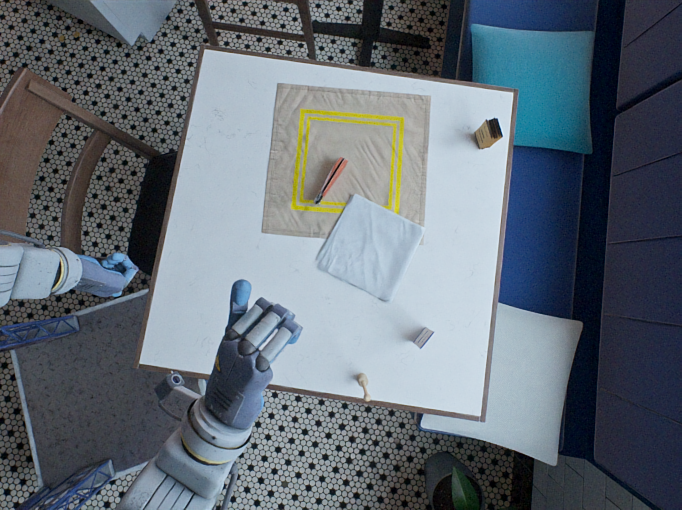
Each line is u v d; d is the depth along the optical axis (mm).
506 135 721
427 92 731
